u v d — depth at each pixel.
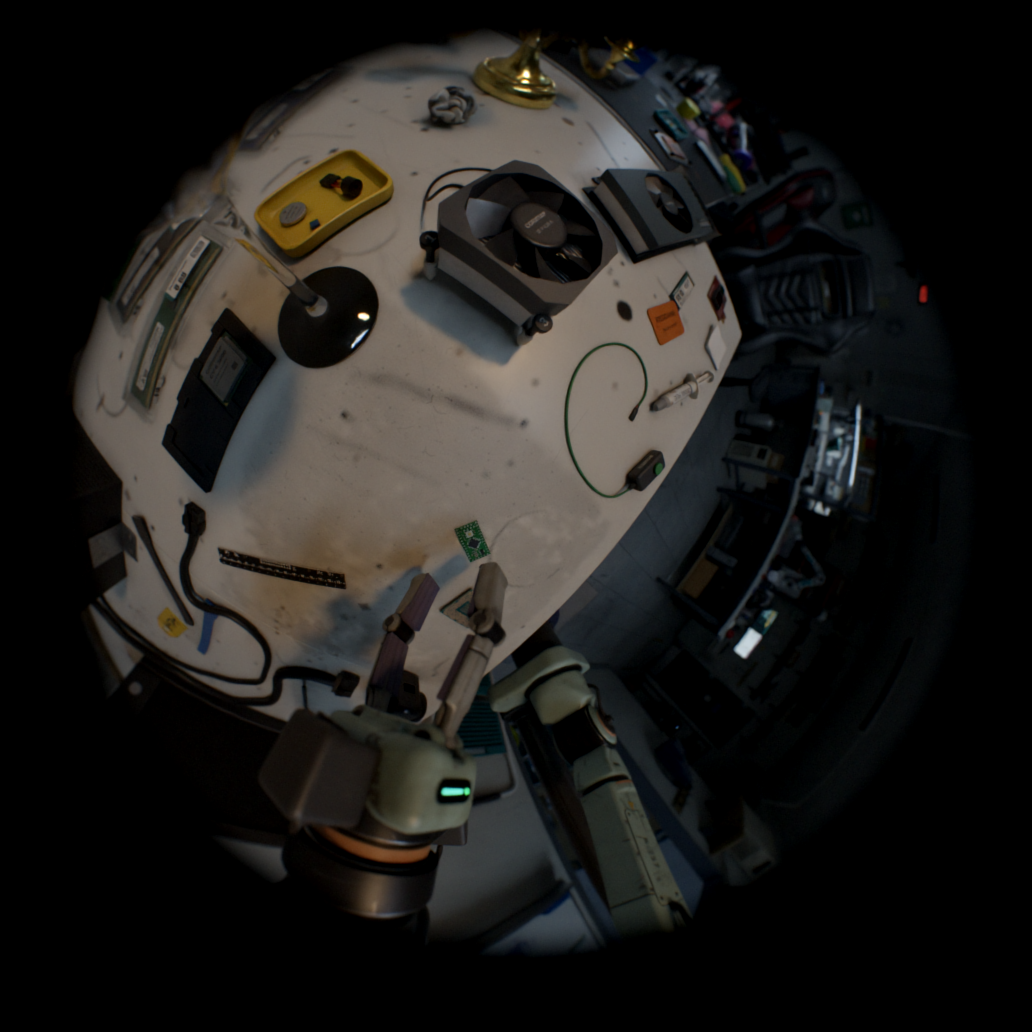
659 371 0.184
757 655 2.056
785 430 1.692
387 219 0.069
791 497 1.202
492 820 0.304
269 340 0.070
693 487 1.611
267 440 0.089
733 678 2.122
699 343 0.195
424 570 0.159
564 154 0.072
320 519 0.118
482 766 0.519
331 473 0.114
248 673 0.107
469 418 0.138
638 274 0.142
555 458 0.170
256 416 0.081
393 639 0.087
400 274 0.090
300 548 0.116
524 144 0.061
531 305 0.087
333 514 0.121
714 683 2.297
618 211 0.099
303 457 0.103
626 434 0.190
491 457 0.152
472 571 0.175
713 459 1.646
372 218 0.065
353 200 0.052
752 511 1.881
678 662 2.999
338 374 0.098
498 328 0.125
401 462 0.131
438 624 0.180
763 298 0.430
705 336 0.197
